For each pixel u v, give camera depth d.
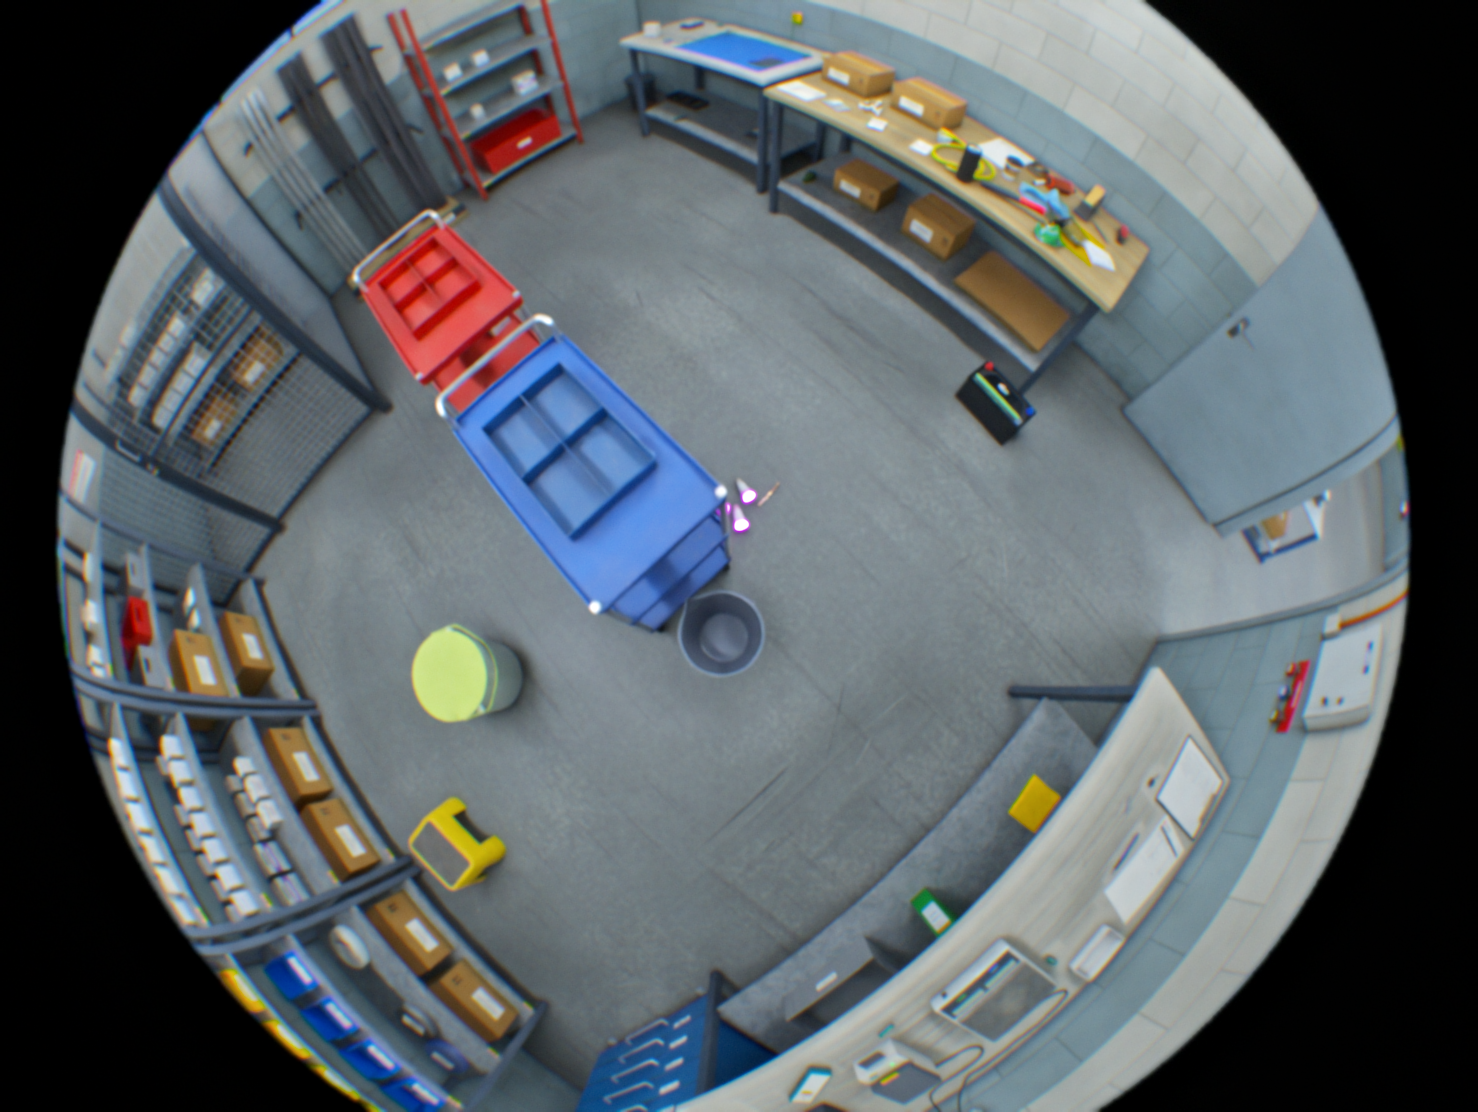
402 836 1.770
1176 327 1.716
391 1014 1.038
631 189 2.724
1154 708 1.018
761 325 2.394
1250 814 0.739
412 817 1.799
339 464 2.265
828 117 1.719
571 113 2.635
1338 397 0.857
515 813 1.822
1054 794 1.513
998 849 1.480
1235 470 1.726
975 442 2.214
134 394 1.307
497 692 1.734
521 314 2.463
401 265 1.494
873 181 2.231
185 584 1.524
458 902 1.694
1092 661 1.932
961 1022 0.758
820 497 2.154
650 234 2.594
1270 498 1.592
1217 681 1.325
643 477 1.267
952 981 0.857
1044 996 0.753
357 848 1.529
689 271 2.503
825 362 2.331
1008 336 2.125
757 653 1.722
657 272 2.507
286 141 1.391
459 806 1.791
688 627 1.850
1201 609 1.964
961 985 0.813
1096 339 2.230
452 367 1.804
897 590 2.044
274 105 1.064
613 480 1.276
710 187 2.706
